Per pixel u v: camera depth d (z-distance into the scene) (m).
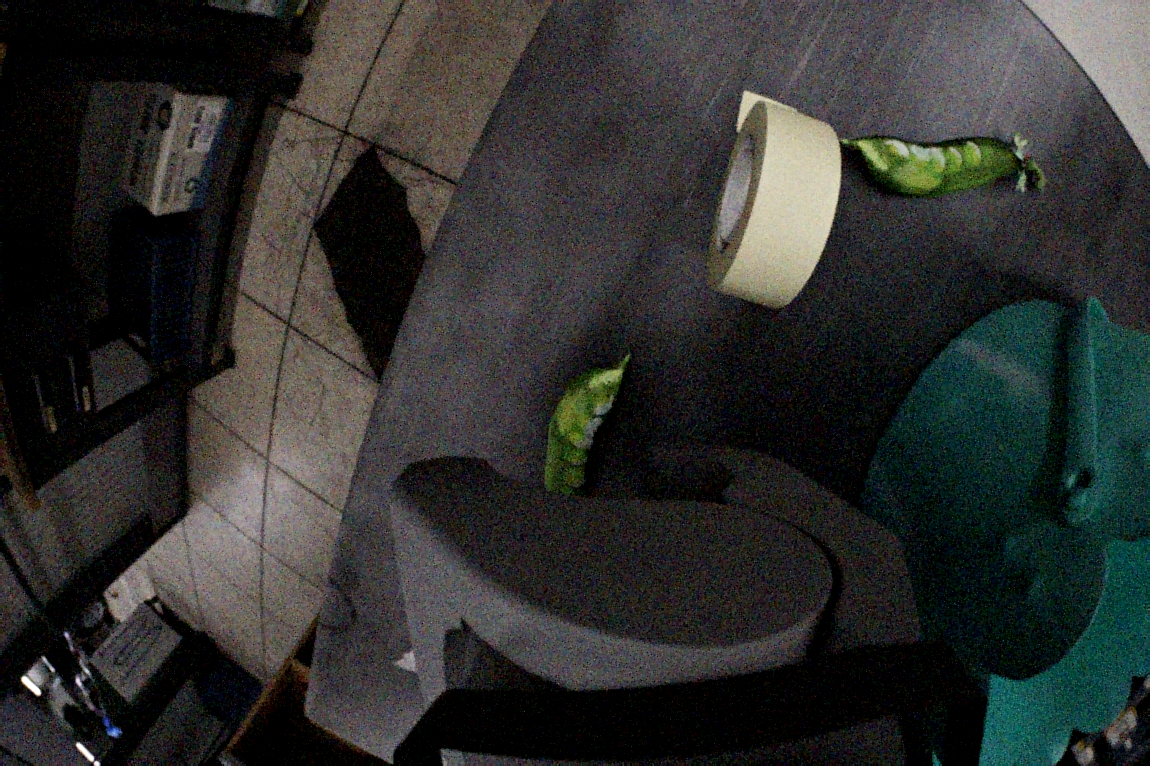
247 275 1.217
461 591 0.061
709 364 0.164
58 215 0.700
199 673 2.415
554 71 0.134
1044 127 0.097
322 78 0.953
